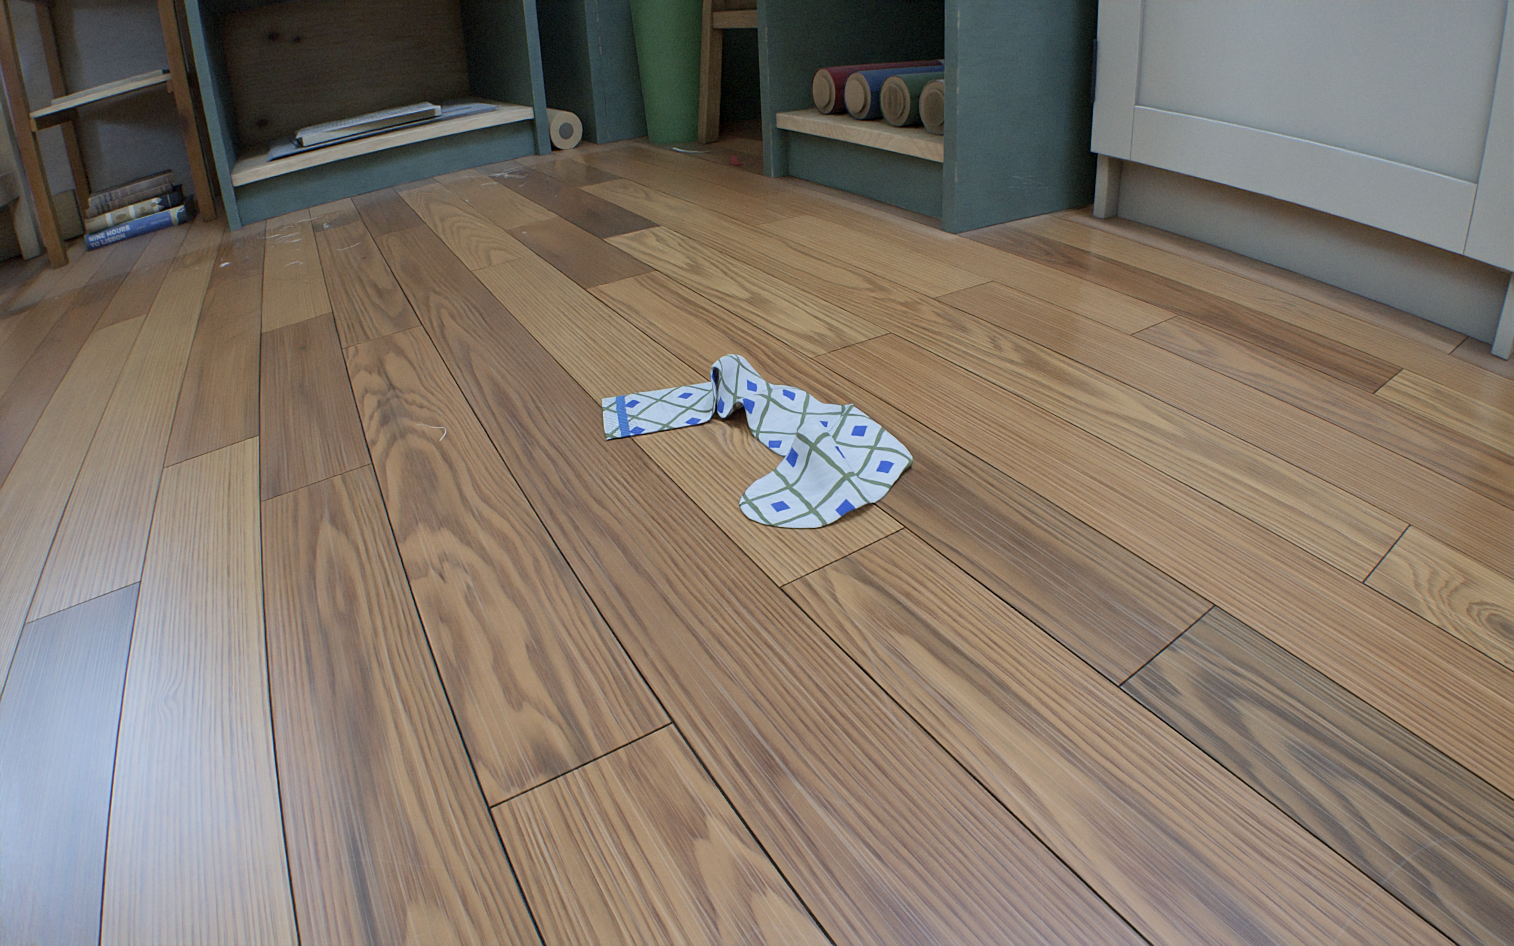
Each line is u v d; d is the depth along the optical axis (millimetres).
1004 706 327
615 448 530
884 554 421
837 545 430
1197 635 351
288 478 518
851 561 418
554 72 1739
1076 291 745
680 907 258
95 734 316
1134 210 957
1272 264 813
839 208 1037
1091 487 462
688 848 279
